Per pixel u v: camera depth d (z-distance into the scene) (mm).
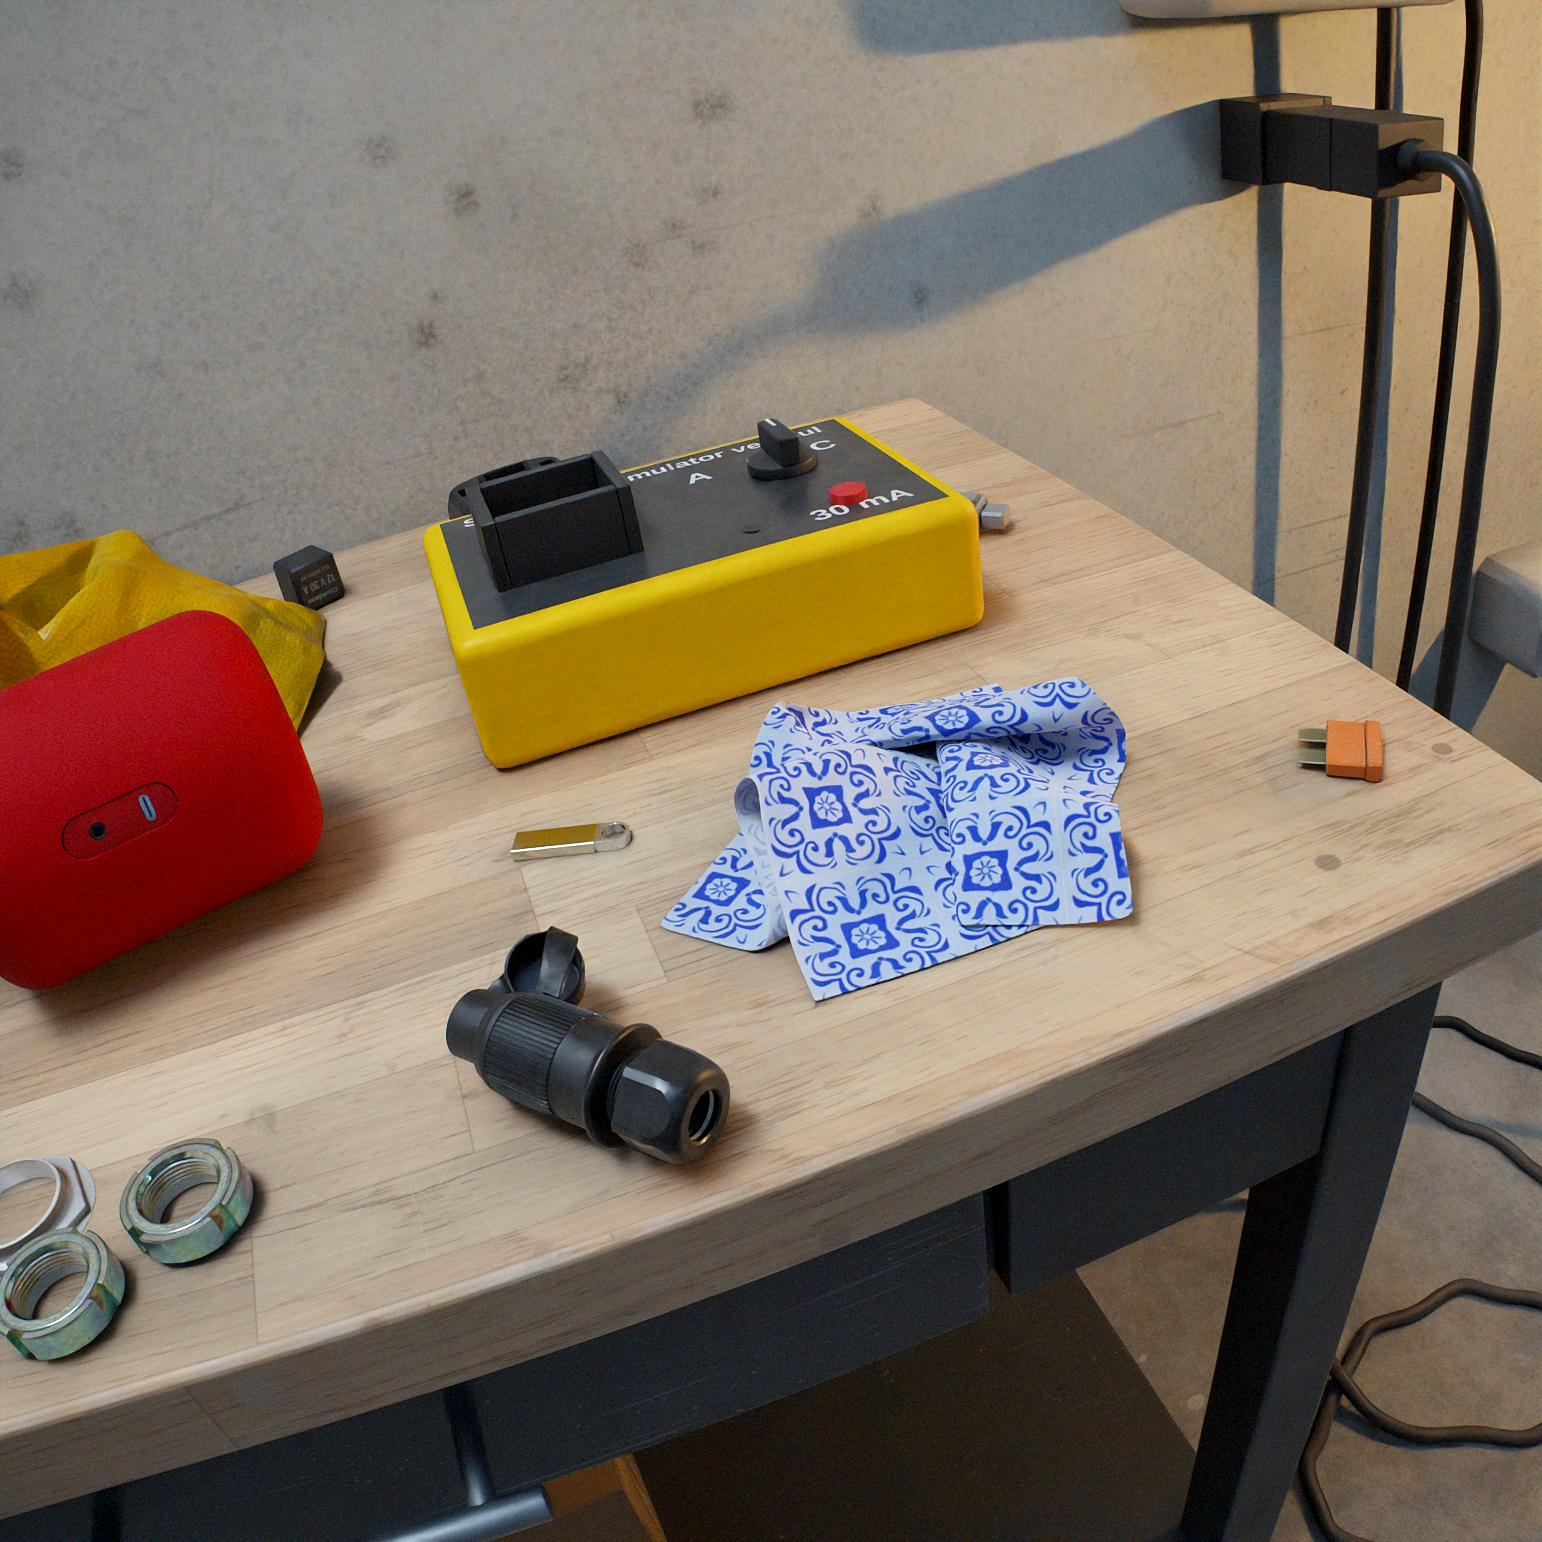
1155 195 821
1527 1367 996
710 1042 364
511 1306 310
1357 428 983
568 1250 310
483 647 472
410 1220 323
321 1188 335
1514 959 1410
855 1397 897
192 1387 288
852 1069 348
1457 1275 1089
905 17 706
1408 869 379
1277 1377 581
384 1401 314
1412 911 364
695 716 518
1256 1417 607
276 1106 364
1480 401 711
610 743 510
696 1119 326
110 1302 302
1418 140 681
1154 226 833
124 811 384
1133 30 753
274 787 410
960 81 738
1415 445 1014
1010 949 379
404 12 615
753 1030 366
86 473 679
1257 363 919
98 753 381
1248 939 366
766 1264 335
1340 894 375
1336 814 407
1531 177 914
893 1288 414
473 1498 348
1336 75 814
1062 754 456
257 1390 296
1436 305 947
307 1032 390
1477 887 369
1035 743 462
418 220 678
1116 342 870
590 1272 313
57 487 676
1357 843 393
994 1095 334
